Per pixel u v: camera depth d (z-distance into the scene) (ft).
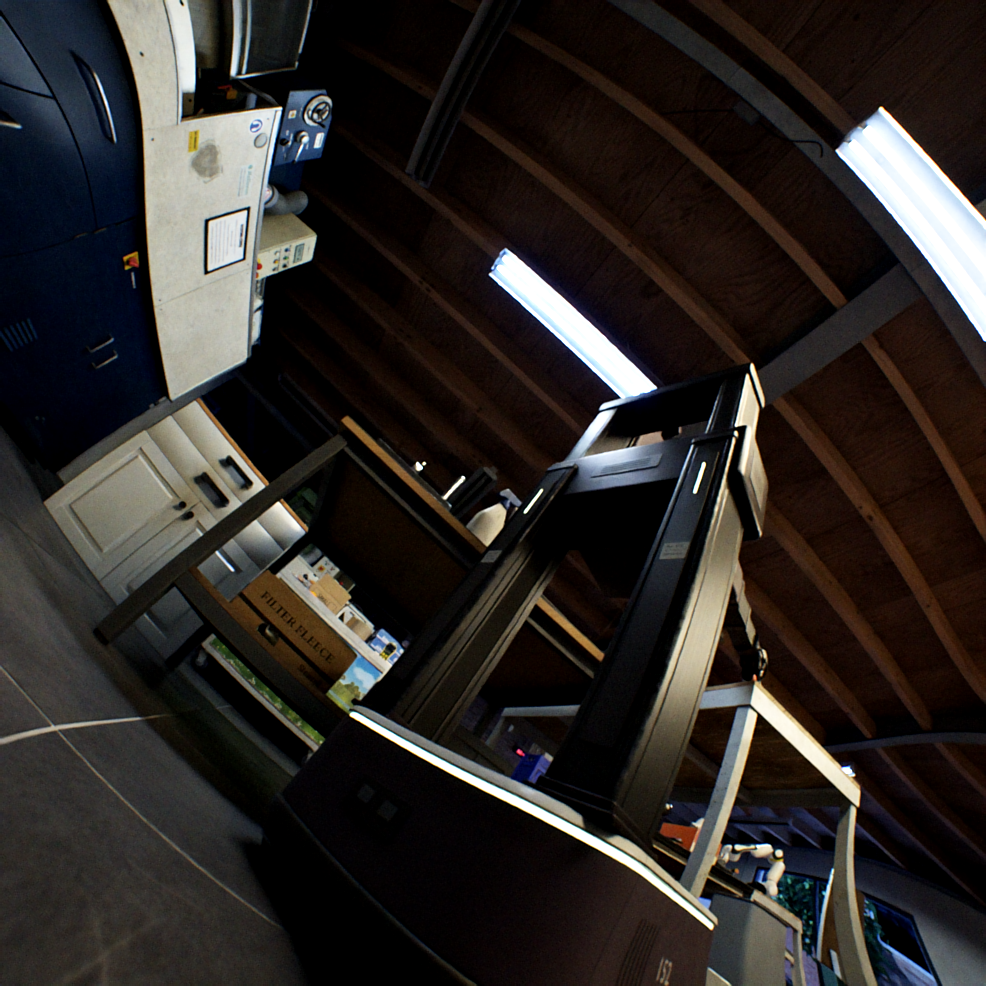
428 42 6.969
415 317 11.891
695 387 3.363
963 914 13.168
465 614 2.249
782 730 2.849
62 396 4.958
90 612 2.557
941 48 3.923
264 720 11.240
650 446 2.841
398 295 11.726
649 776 1.204
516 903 0.851
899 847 14.528
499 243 8.895
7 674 0.887
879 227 4.715
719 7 4.257
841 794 3.109
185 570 2.687
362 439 3.758
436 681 2.050
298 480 3.386
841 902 2.394
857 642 10.041
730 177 5.768
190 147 3.919
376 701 1.954
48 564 2.269
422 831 1.114
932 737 9.249
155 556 4.695
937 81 4.030
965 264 4.137
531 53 6.367
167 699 2.705
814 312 6.736
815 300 6.611
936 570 7.683
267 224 7.646
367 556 5.283
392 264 11.171
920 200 4.063
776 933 5.416
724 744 3.646
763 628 11.709
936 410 6.219
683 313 8.114
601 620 15.329
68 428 5.459
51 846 0.611
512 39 6.313
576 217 8.066
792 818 17.342
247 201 5.419
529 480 13.381
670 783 1.301
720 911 5.789
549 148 7.454
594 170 7.321
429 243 10.189
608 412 3.863
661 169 6.722
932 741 9.324
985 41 3.819
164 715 2.238
